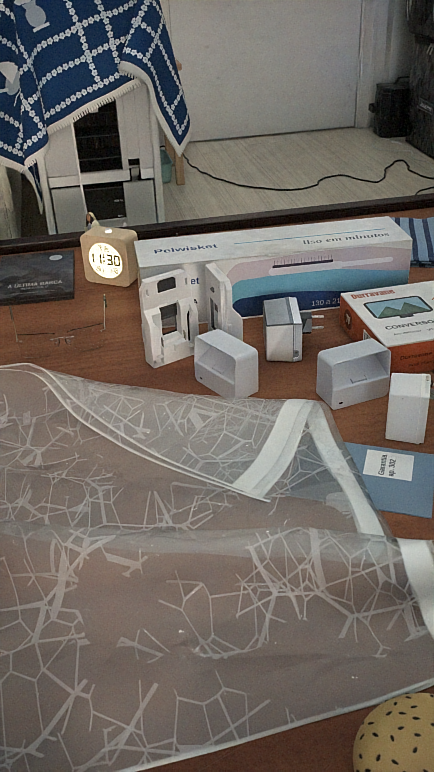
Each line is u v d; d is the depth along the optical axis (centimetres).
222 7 303.1
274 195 267.7
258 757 60.2
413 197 163.3
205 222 155.0
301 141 325.0
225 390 102.7
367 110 335.4
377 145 315.9
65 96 198.0
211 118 325.0
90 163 220.0
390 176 281.1
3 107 201.4
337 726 62.3
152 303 107.3
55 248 150.6
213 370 103.8
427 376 91.8
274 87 323.7
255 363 101.3
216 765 59.8
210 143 327.3
